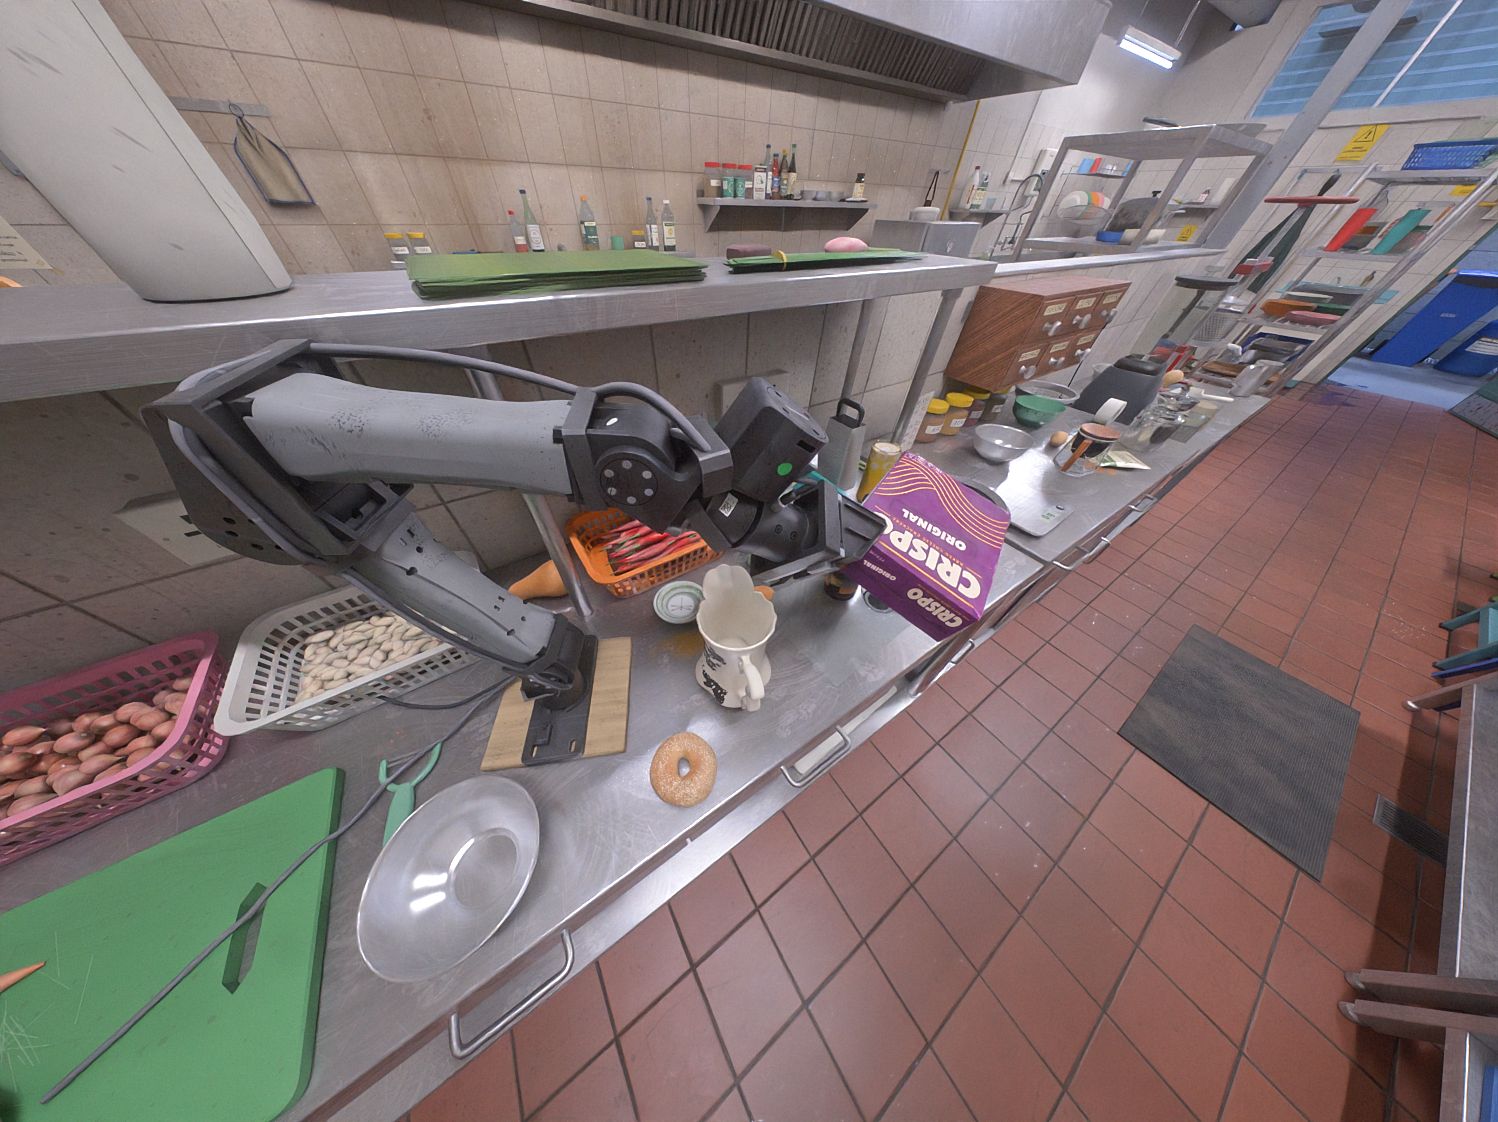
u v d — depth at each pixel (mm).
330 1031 321
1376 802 1202
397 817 423
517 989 741
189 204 263
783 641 617
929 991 892
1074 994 893
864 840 1102
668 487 246
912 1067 814
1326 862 1086
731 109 2308
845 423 893
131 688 496
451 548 661
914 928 969
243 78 1460
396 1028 323
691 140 2296
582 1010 861
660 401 224
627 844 419
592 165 2130
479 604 354
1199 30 3979
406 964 316
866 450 1103
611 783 462
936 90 2738
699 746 470
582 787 458
